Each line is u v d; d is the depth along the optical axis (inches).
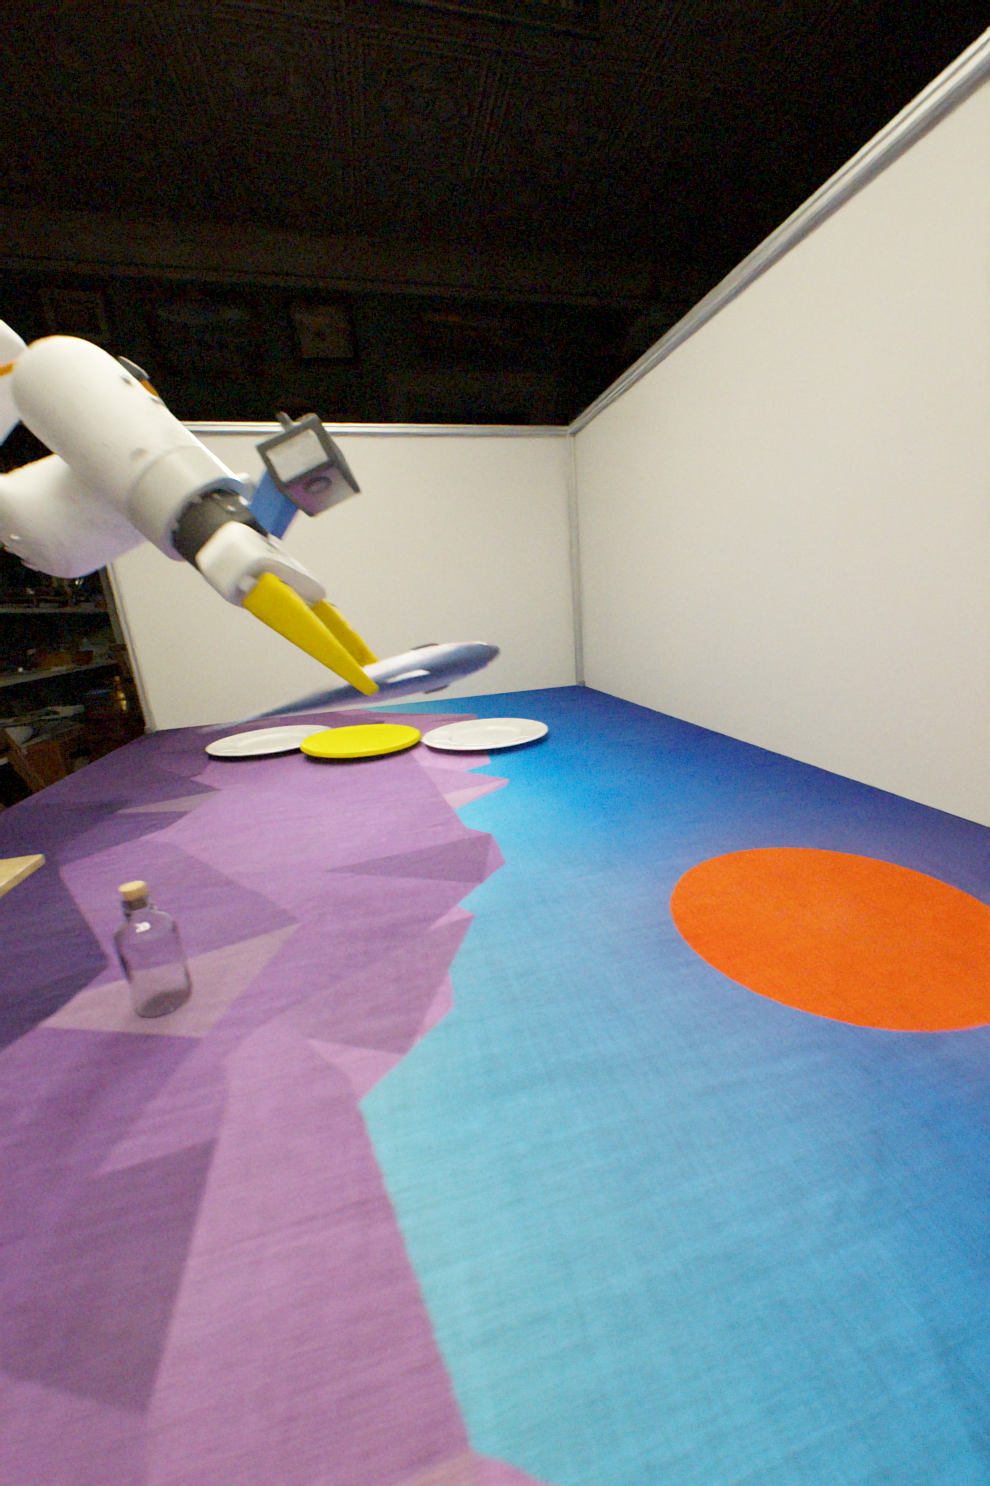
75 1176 11.95
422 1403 8.19
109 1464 7.80
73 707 114.57
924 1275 9.29
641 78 93.06
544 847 26.27
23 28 78.99
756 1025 14.80
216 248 123.72
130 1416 8.26
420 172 109.98
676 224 130.79
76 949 20.46
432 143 103.29
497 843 27.05
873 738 30.63
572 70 90.83
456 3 63.26
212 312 126.33
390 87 91.65
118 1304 9.64
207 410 131.93
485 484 65.03
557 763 39.50
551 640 71.64
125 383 14.59
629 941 18.74
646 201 122.42
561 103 96.75
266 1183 11.53
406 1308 9.32
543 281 142.67
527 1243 10.14
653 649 53.64
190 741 55.08
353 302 134.27
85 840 31.01
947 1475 7.22
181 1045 15.46
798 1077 13.17
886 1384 8.07
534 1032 15.08
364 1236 10.43
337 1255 10.15
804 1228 10.08
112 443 14.10
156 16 78.59
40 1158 12.42
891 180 25.72
